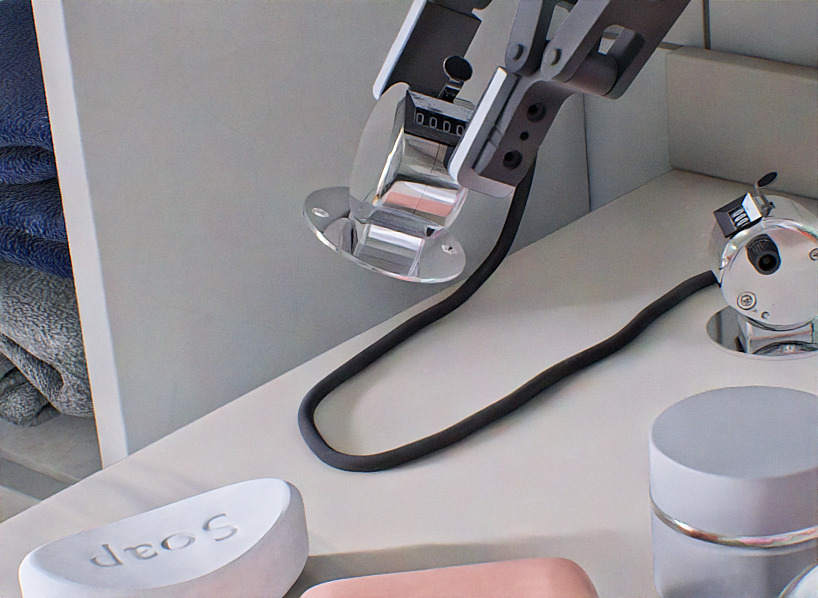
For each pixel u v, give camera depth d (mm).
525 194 966
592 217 1043
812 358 896
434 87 769
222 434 880
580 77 688
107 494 844
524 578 713
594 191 1148
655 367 900
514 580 713
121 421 952
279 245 997
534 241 1126
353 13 1000
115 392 947
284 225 996
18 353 1032
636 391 883
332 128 1006
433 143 723
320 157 1004
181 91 937
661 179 1078
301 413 876
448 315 960
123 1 905
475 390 895
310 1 980
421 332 947
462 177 718
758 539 710
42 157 1001
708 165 1072
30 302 1025
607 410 871
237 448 868
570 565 721
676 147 1081
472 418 861
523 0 706
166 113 933
